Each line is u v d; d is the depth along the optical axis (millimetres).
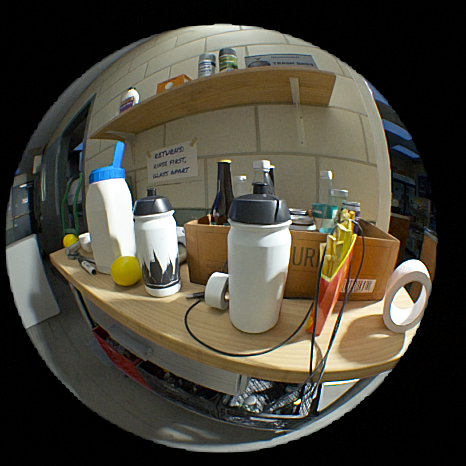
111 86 707
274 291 193
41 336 724
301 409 387
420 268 109
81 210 2246
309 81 275
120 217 357
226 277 264
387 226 414
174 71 544
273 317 208
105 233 339
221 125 568
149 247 268
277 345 184
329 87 269
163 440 327
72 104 978
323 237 240
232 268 202
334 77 207
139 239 268
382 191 394
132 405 548
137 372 515
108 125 512
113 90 708
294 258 266
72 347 836
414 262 131
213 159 621
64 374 512
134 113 480
